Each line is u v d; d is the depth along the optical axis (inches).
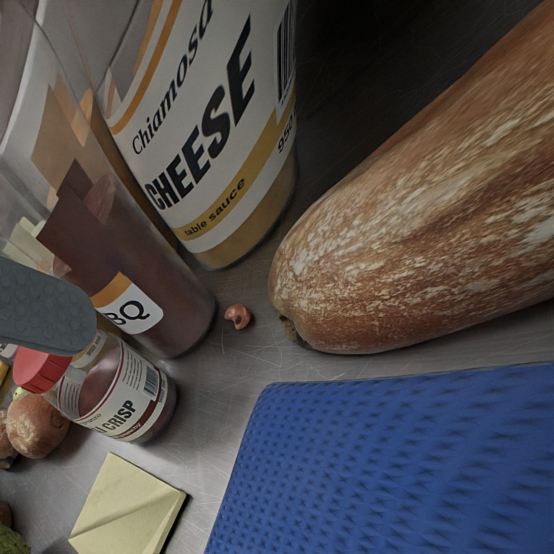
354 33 10.37
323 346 7.27
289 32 8.70
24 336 3.29
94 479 13.02
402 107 9.45
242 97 8.43
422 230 5.84
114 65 11.57
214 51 7.92
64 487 14.45
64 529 13.42
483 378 6.04
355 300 6.31
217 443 9.31
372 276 6.12
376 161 6.57
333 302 6.50
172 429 10.76
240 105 8.47
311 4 10.26
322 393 7.19
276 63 8.63
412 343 6.80
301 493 6.89
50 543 13.83
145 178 9.29
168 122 8.25
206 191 9.19
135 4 10.69
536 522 5.49
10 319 3.19
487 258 5.84
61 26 11.87
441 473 5.89
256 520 7.34
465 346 6.72
